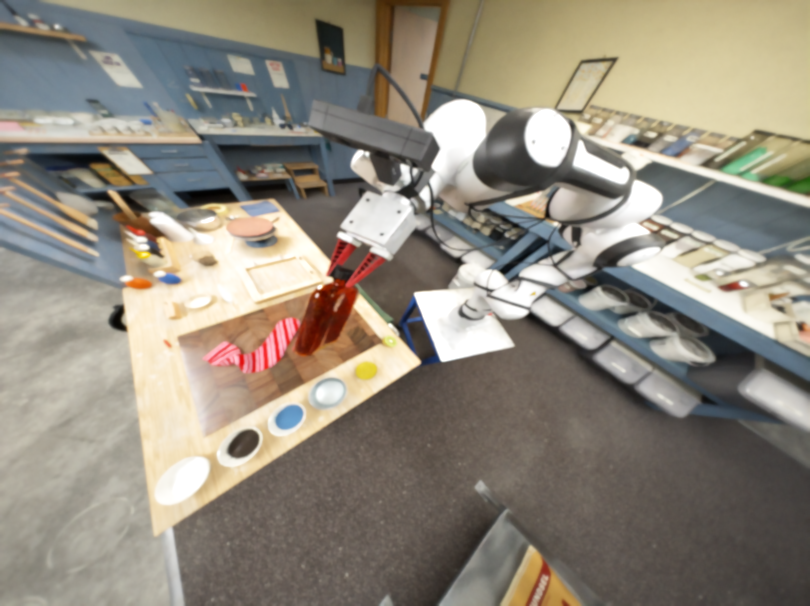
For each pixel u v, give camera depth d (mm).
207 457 464
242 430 497
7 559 741
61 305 1358
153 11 1389
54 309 1334
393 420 1217
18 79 1351
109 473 912
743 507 1199
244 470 464
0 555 744
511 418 1326
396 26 1989
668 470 1267
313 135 2151
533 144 186
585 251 457
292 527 891
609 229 410
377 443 1132
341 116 162
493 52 1465
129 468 931
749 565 1038
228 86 1823
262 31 1679
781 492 1284
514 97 1516
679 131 1023
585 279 1575
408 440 1163
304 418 521
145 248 723
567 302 1606
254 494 938
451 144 247
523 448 1225
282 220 1116
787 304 992
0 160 595
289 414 536
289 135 2043
